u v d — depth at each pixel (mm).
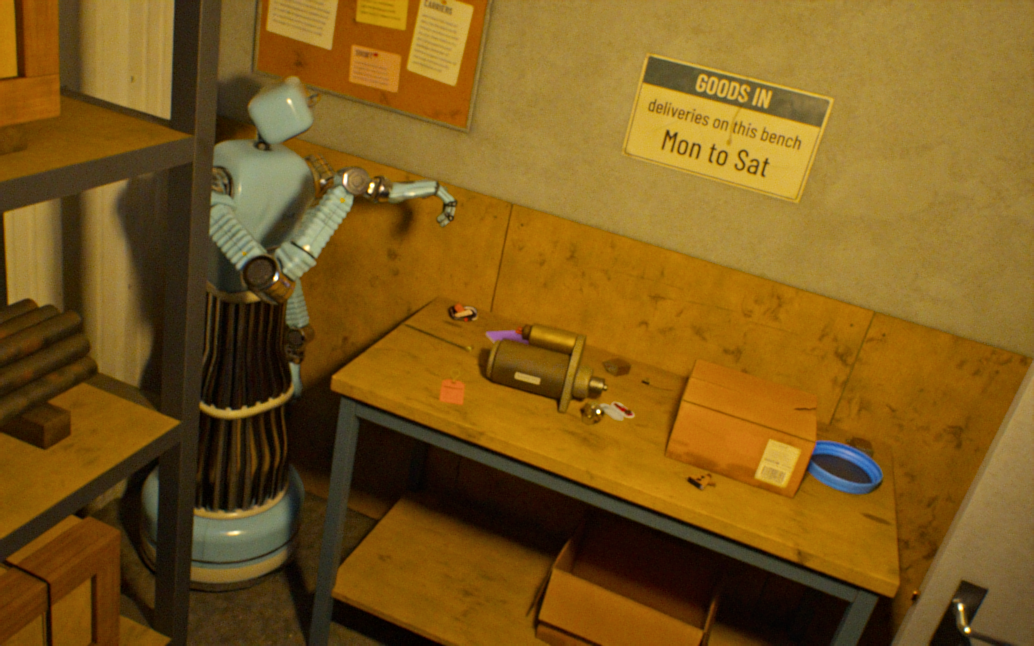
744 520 1906
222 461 2500
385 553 2587
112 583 2016
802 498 2028
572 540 2450
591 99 2320
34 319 1871
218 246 2032
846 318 2279
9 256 2192
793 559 1869
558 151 2398
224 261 2263
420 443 2798
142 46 2389
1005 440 1419
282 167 2237
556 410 2174
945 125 2062
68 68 2181
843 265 2246
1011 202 2070
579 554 2612
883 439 2353
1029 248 2090
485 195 2508
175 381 1943
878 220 2182
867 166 2149
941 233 2144
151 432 1920
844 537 1920
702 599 2508
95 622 2013
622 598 2245
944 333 2210
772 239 2284
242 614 2573
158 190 2627
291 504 2684
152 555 2605
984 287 2152
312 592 2703
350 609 2670
